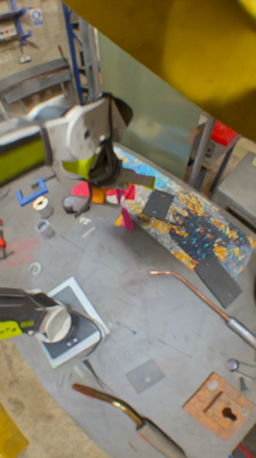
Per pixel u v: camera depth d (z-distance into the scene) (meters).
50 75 1.678
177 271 0.487
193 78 0.228
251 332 0.360
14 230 0.575
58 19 1.355
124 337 0.403
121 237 0.548
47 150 0.135
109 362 0.371
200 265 0.483
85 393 0.311
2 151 0.100
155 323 0.418
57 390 0.330
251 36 0.131
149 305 0.443
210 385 0.314
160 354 0.377
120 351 0.385
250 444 0.274
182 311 0.429
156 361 0.368
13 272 0.495
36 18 1.198
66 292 0.437
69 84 1.976
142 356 0.377
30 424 0.757
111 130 0.192
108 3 0.135
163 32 0.184
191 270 0.486
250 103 0.173
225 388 0.306
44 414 0.811
